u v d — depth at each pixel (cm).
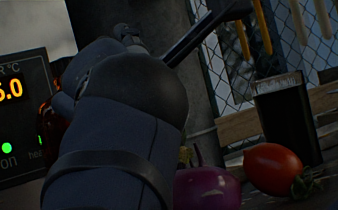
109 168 47.3
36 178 96.8
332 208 39.3
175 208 83.7
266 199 102.8
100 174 46.8
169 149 51.5
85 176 47.0
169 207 49.1
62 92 72.2
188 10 194.7
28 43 98.9
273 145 97.8
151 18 105.0
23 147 96.3
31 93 97.8
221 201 84.2
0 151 94.5
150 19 104.9
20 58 97.5
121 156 48.0
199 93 108.3
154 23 105.1
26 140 96.6
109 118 51.1
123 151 48.3
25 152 96.4
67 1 108.0
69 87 70.6
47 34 100.6
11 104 96.1
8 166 94.9
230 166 123.7
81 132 51.0
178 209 83.7
